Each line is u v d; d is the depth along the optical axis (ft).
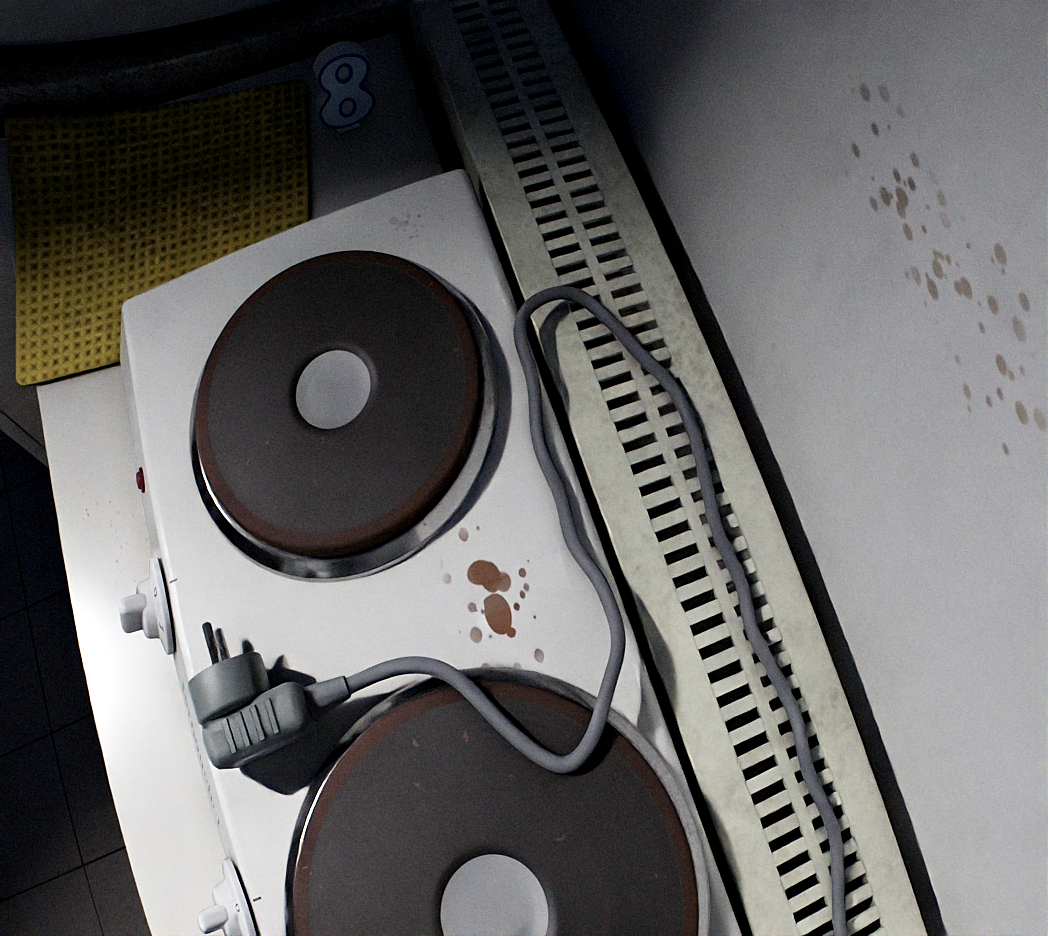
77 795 3.755
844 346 1.138
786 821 1.310
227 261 1.286
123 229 1.458
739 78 1.109
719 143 1.247
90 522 1.365
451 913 1.131
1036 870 1.066
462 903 1.136
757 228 1.244
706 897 1.224
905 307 0.969
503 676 1.224
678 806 1.232
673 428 1.497
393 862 1.123
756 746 1.423
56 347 1.392
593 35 1.544
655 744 1.266
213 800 1.214
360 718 1.193
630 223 1.449
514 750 1.176
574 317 1.399
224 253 1.482
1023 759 1.033
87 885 3.688
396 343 1.250
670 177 1.471
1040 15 0.600
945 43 0.713
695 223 1.447
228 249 1.485
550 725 1.190
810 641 1.365
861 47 0.834
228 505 1.165
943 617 1.127
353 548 1.200
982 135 0.723
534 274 1.400
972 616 1.057
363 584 1.235
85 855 3.712
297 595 1.215
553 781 1.178
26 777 3.716
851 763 1.341
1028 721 1.000
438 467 1.227
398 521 1.205
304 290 1.241
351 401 1.230
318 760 1.181
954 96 0.735
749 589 1.343
